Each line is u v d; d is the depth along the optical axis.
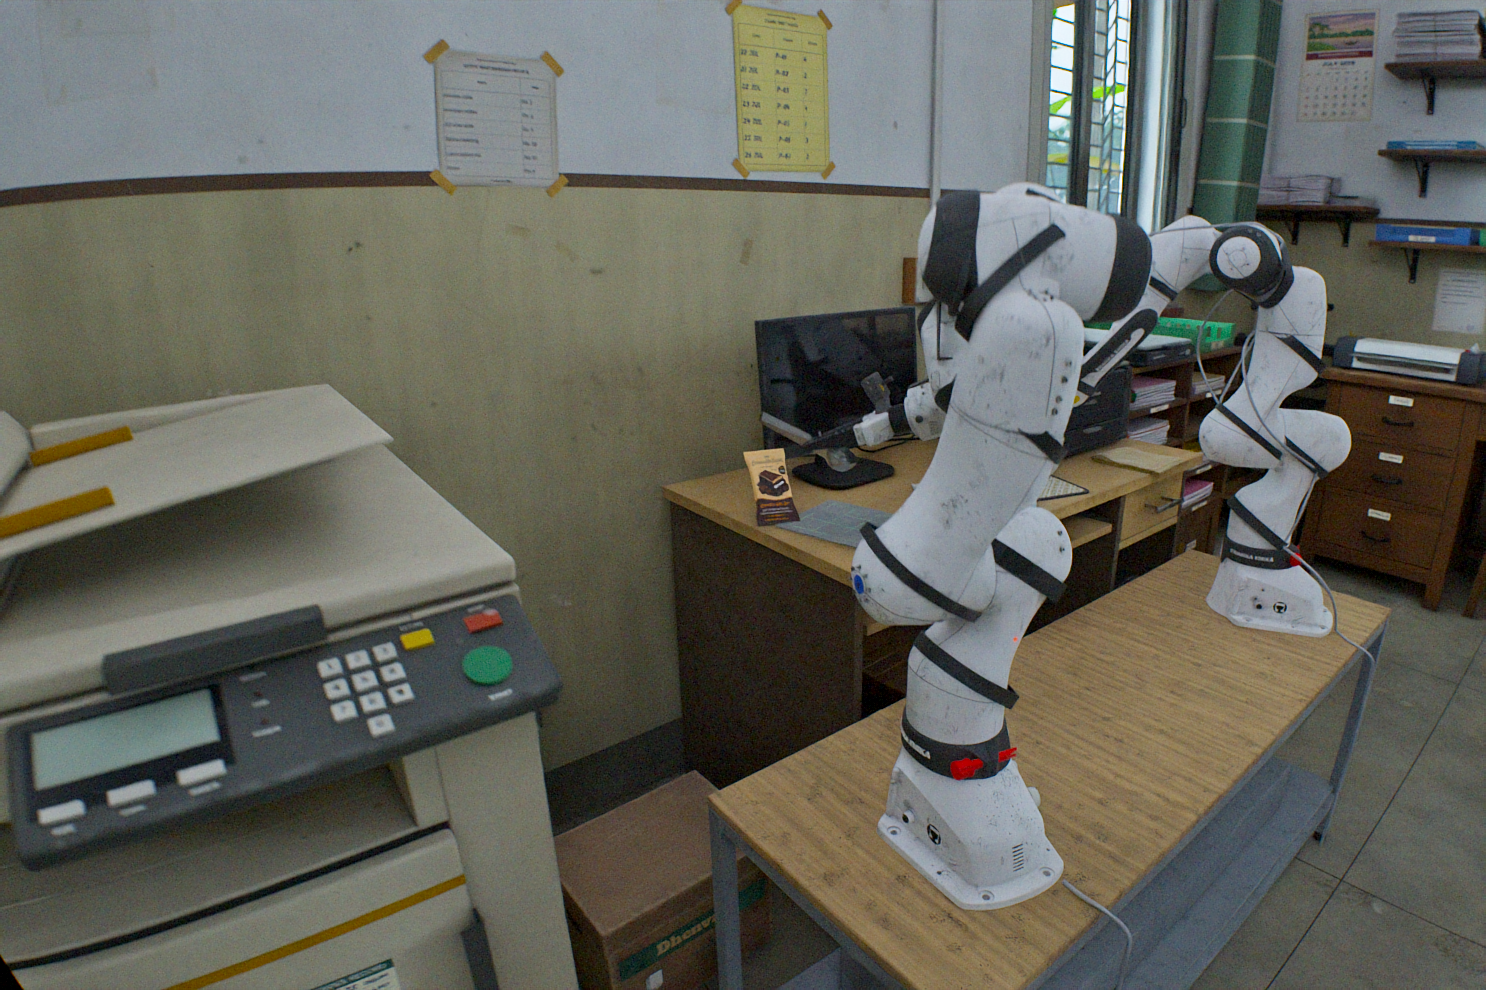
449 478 1.388
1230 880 1.299
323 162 1.154
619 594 1.662
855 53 1.730
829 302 1.843
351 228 1.201
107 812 0.469
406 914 0.700
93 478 0.715
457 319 1.337
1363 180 2.925
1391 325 2.953
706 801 1.421
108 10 0.924
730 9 1.516
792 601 1.330
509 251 1.366
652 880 1.236
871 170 1.834
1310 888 1.436
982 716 0.839
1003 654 0.828
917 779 0.871
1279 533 1.343
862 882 0.834
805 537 1.318
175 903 0.602
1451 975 1.175
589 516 1.578
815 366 1.539
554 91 1.347
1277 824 1.424
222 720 0.548
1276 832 1.404
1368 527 2.680
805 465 1.693
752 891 1.332
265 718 0.561
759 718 1.491
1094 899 0.796
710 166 1.573
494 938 0.796
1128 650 1.303
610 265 1.488
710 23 1.500
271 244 1.136
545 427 1.479
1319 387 3.226
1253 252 1.214
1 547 0.553
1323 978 1.229
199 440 0.807
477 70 1.260
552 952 0.848
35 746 0.483
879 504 1.479
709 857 1.286
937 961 0.731
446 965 0.737
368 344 1.257
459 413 1.375
